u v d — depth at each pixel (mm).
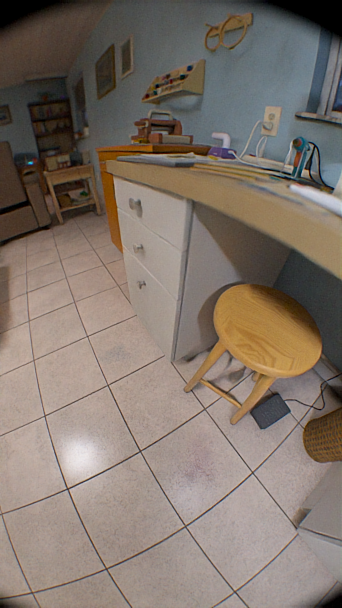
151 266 548
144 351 904
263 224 189
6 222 1590
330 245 136
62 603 221
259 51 347
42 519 417
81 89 1780
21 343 910
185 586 299
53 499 472
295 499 463
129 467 573
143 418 696
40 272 1354
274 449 599
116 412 708
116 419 689
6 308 1087
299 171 398
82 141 2535
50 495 480
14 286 1242
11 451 560
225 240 429
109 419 687
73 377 800
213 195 231
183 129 896
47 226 1930
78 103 2196
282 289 860
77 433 642
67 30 767
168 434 658
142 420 690
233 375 821
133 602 256
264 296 496
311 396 732
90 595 259
